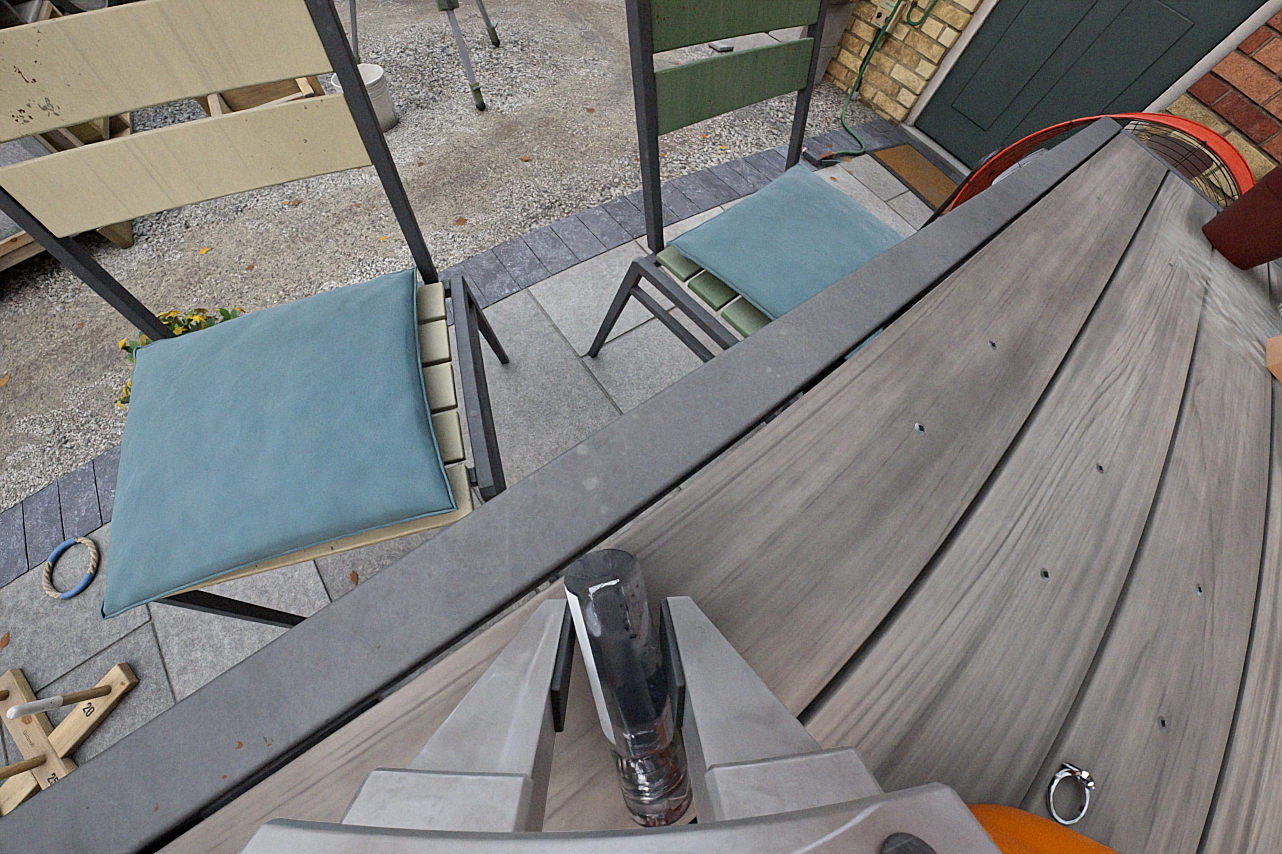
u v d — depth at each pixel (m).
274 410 0.343
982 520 0.145
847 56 1.771
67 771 0.495
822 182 0.618
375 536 0.368
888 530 0.138
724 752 0.057
